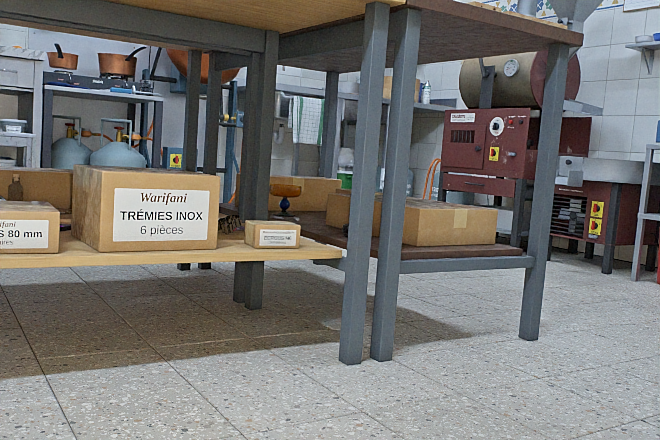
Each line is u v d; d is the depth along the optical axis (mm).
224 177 4316
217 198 1393
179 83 3987
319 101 4094
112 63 3707
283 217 2164
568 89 3690
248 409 1210
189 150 2414
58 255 1208
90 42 3928
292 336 1703
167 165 3641
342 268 1534
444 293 2396
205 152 2479
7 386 1233
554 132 1771
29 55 3160
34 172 1896
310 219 2164
